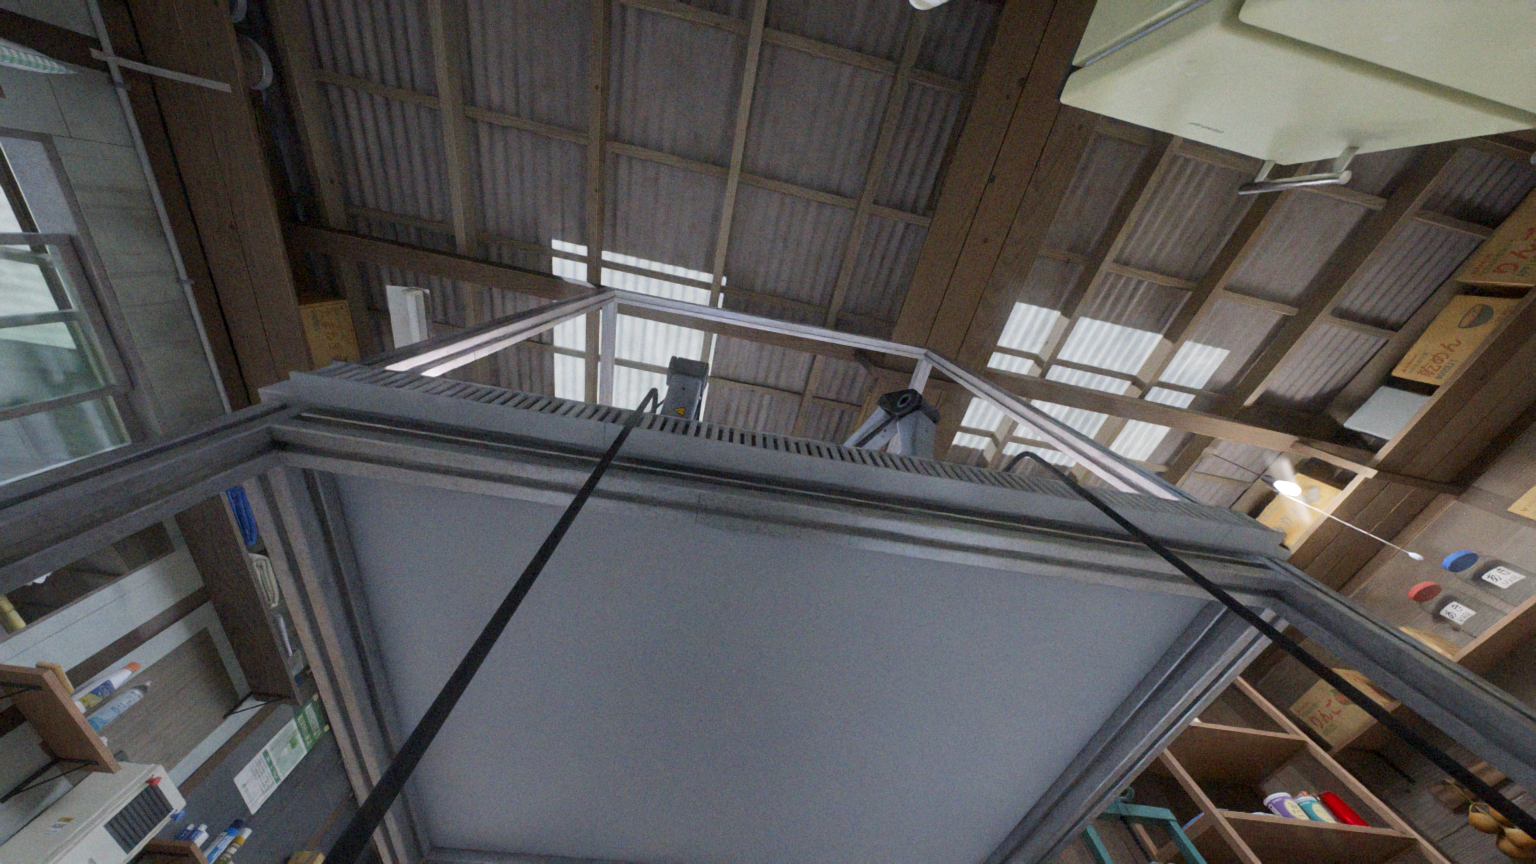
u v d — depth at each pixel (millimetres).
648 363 2325
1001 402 1015
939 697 599
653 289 2130
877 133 1773
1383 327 2203
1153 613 533
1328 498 2133
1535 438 1824
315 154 1763
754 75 1626
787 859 795
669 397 742
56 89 1189
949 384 1733
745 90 1647
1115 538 466
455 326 2201
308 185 1915
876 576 504
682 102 1763
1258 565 479
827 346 1992
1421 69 519
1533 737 314
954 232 1537
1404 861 1781
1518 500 1744
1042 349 2212
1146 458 2586
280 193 1791
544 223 1994
